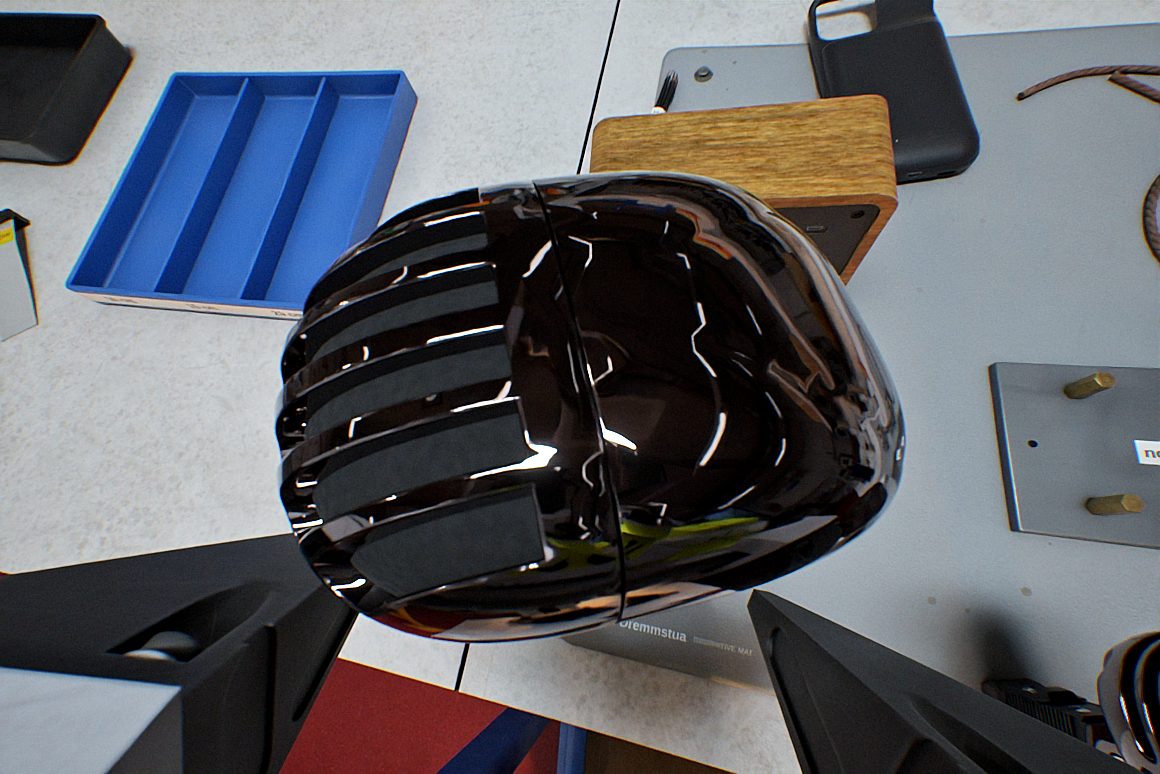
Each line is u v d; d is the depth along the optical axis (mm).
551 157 407
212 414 383
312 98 471
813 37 384
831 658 85
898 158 332
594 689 281
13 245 463
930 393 299
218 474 366
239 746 60
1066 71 350
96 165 496
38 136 471
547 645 292
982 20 377
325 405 51
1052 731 75
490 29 466
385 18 496
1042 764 65
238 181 453
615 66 426
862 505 50
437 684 296
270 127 468
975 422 290
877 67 354
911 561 273
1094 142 331
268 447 366
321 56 494
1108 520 259
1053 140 336
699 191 59
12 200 498
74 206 482
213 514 356
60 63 551
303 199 433
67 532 371
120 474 379
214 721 52
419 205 60
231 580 69
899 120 338
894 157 333
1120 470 265
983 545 270
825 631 96
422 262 50
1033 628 256
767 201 239
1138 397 275
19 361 431
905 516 281
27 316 444
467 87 448
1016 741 70
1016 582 263
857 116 244
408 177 426
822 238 264
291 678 69
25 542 374
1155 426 269
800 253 59
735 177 245
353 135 447
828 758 82
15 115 535
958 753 63
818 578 278
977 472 282
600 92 420
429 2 493
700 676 273
